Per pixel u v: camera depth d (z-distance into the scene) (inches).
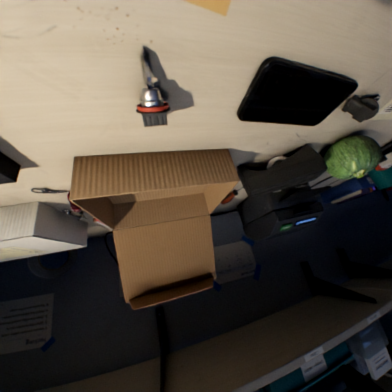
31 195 10.02
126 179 7.92
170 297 13.64
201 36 4.59
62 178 9.23
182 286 14.99
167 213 14.61
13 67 4.10
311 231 31.84
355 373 20.35
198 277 15.59
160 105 5.36
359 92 8.03
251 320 23.37
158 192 13.85
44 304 19.83
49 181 9.18
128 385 14.74
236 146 10.33
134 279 13.82
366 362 15.57
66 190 10.49
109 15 3.71
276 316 22.24
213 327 22.21
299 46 5.37
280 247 29.21
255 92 6.47
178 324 21.67
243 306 24.02
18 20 3.31
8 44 3.63
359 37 5.36
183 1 3.79
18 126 5.70
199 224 15.29
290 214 16.85
